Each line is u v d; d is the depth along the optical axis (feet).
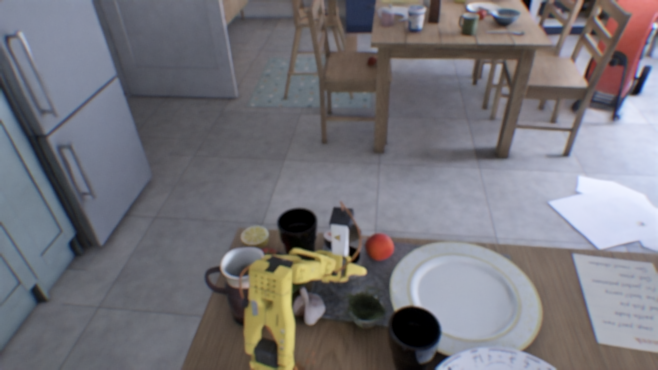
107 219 7.398
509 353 2.357
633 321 2.588
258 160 9.327
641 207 7.752
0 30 5.171
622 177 8.445
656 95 10.918
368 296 2.648
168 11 10.415
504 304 2.659
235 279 2.393
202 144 9.898
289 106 11.135
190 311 6.389
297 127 10.330
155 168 9.232
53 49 6.008
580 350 2.459
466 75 12.189
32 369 5.765
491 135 9.764
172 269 7.030
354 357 2.474
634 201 7.879
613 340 2.495
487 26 8.048
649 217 7.549
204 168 9.169
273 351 1.916
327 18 10.638
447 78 12.084
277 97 11.545
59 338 6.115
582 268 2.907
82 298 6.642
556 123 10.060
